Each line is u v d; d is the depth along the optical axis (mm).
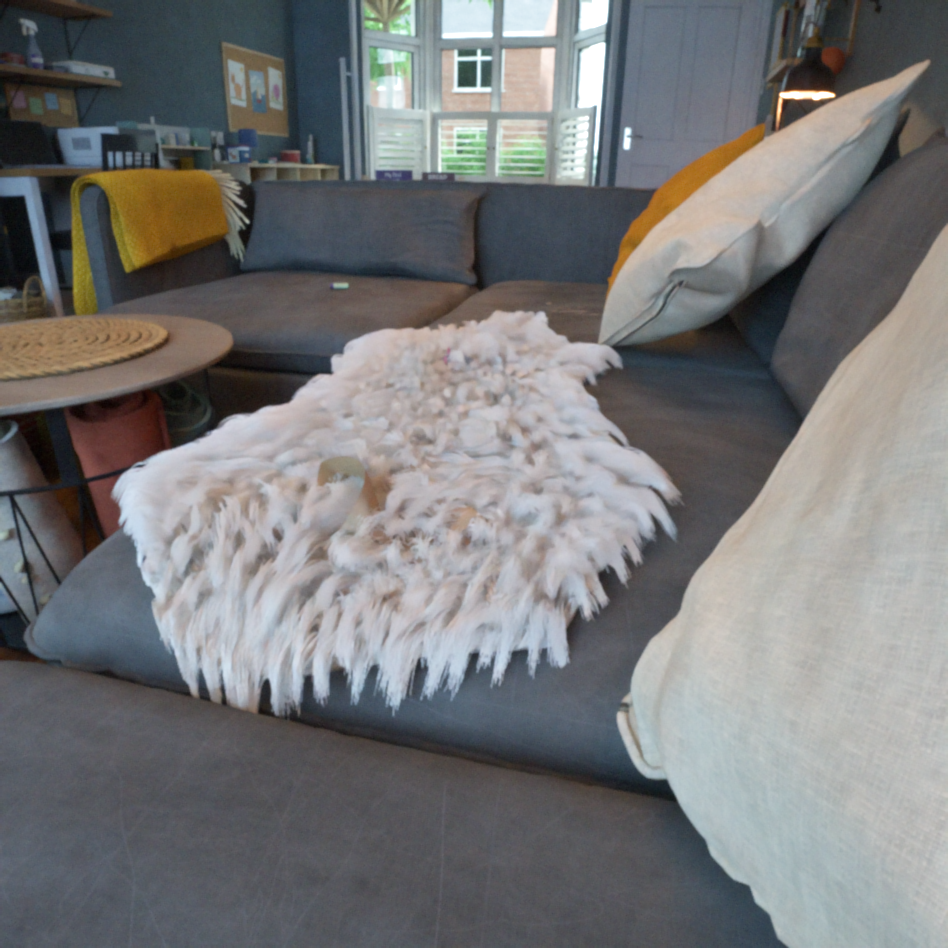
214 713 406
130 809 327
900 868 168
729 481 701
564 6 5469
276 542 516
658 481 621
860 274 733
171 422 1082
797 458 371
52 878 290
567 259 2075
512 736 436
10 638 1038
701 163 1420
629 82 4883
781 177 869
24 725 379
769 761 238
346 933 274
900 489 223
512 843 321
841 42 2149
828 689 220
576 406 797
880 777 185
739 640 291
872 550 226
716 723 282
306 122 5753
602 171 5317
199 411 1111
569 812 340
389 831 325
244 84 4911
